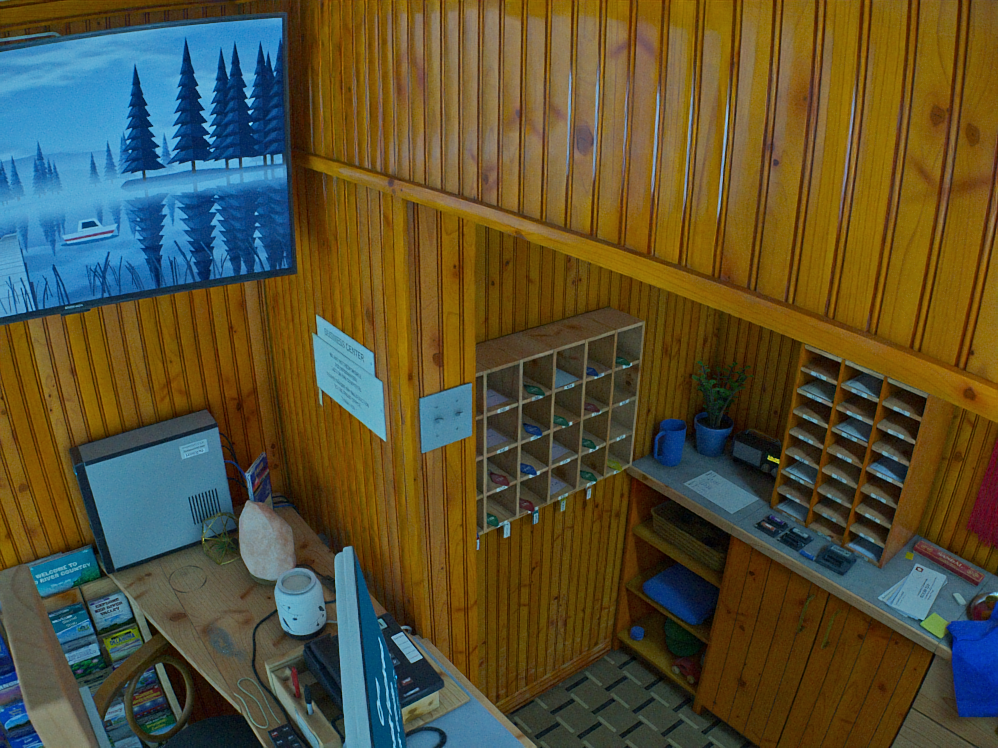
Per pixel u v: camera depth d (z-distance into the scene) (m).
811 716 2.256
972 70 0.509
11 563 1.678
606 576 2.843
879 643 1.994
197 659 1.538
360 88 1.243
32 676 0.281
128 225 1.300
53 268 1.265
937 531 2.206
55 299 1.291
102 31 1.122
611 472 2.369
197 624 1.636
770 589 2.289
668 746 2.600
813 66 0.624
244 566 1.834
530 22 0.887
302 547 1.915
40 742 1.653
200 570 1.808
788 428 2.285
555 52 0.869
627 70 0.794
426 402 1.426
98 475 1.663
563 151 0.906
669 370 2.634
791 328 0.706
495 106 0.982
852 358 0.661
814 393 2.184
